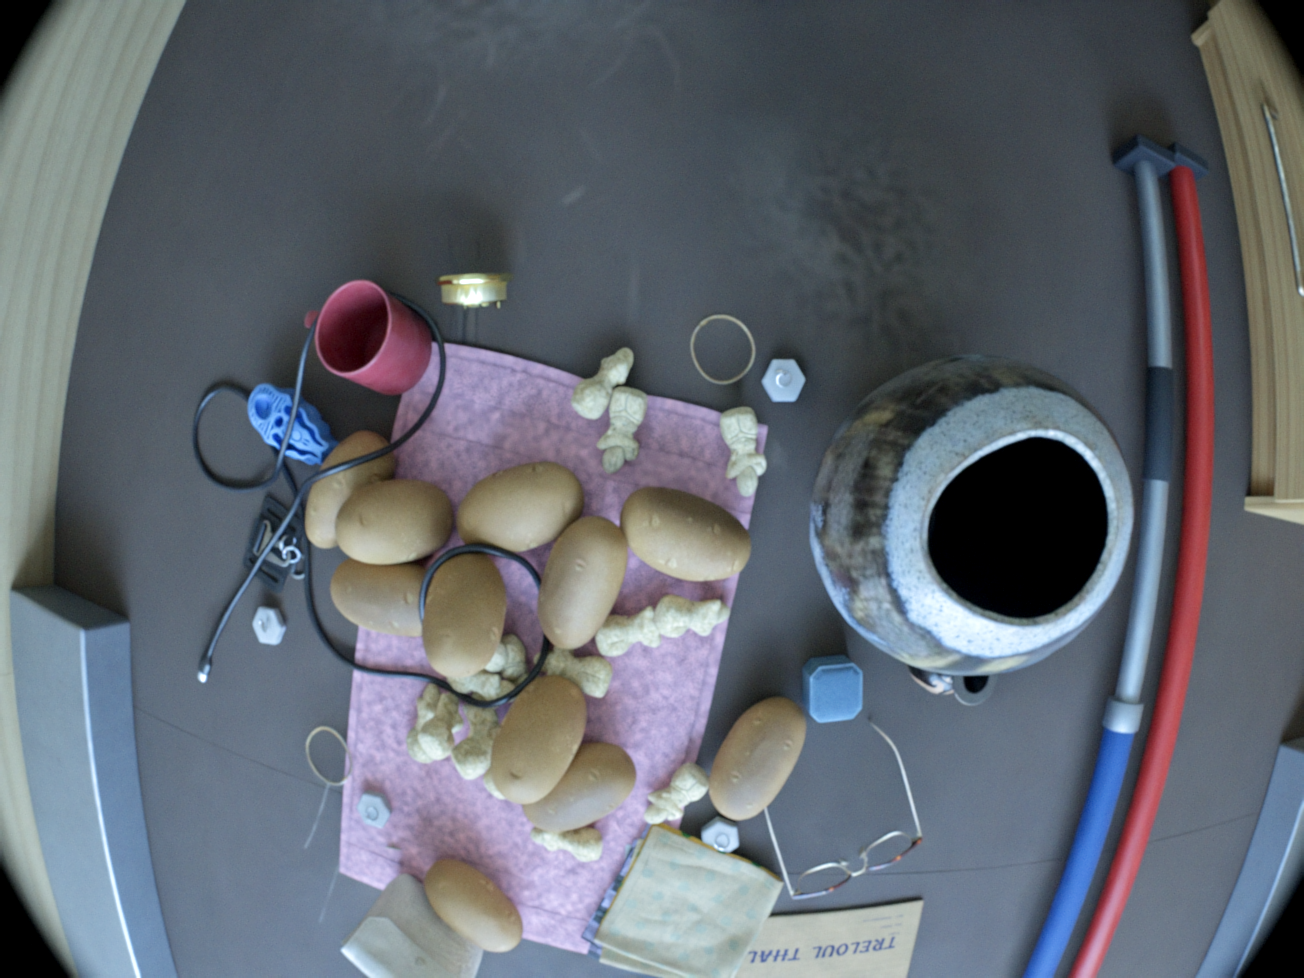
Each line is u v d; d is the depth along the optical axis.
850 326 0.648
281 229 0.655
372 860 0.627
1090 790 0.600
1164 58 0.662
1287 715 0.628
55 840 0.531
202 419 0.648
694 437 0.640
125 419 0.649
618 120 0.656
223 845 0.631
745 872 0.615
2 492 0.531
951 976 0.623
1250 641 0.634
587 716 0.632
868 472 0.392
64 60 0.471
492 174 0.655
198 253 0.655
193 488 0.645
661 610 0.592
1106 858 0.626
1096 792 0.588
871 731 0.635
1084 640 0.636
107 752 0.569
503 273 0.595
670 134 0.655
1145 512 0.605
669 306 0.649
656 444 0.640
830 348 0.647
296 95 0.661
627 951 0.599
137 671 0.638
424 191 0.655
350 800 0.629
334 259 0.653
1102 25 0.663
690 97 0.657
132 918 0.551
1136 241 0.651
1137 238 0.651
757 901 0.605
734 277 0.650
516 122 0.657
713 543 0.574
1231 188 0.655
